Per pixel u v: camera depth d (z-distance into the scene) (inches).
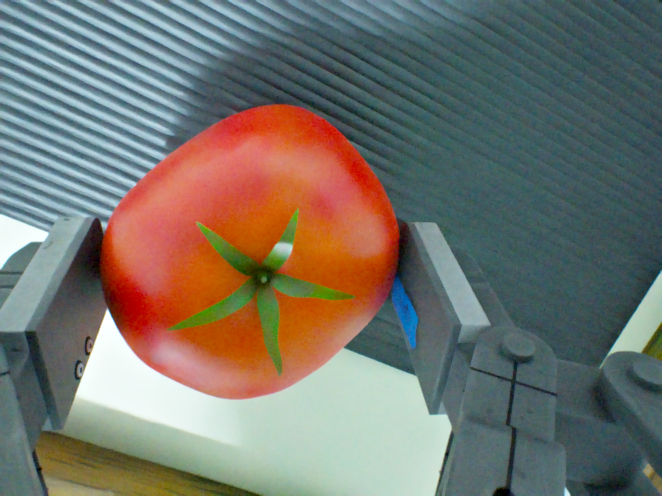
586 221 6.54
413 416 7.10
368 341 6.49
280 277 3.94
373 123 5.76
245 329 3.89
